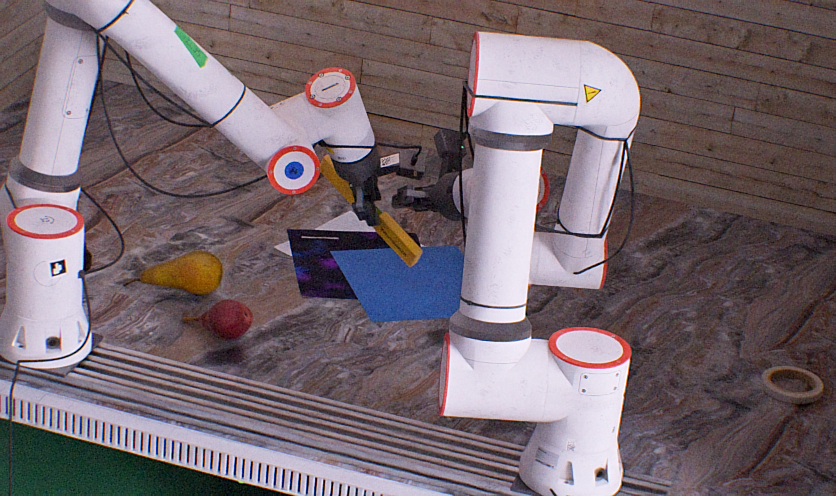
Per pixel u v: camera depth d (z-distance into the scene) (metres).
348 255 3.745
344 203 3.941
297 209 3.898
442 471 3.083
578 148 3.012
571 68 2.868
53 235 3.148
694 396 3.413
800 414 3.391
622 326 3.608
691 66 3.983
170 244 3.719
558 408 2.977
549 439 3.019
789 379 3.494
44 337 3.205
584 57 2.877
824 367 3.543
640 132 4.066
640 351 3.533
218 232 3.780
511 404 2.971
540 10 4.030
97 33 3.063
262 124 3.172
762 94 3.962
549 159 4.145
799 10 3.877
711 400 3.406
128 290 3.549
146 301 3.521
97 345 3.311
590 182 3.036
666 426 3.318
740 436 3.311
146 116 4.217
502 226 2.920
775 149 3.997
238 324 3.393
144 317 3.471
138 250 3.686
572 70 2.868
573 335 3.026
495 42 2.877
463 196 3.276
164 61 3.085
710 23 3.939
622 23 3.991
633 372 3.466
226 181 3.977
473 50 2.917
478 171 2.925
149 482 4.044
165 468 4.094
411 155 3.443
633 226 3.975
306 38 4.198
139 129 4.156
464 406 2.973
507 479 3.078
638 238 3.930
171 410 3.190
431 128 4.194
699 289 3.763
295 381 3.333
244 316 3.397
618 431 3.290
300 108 3.299
